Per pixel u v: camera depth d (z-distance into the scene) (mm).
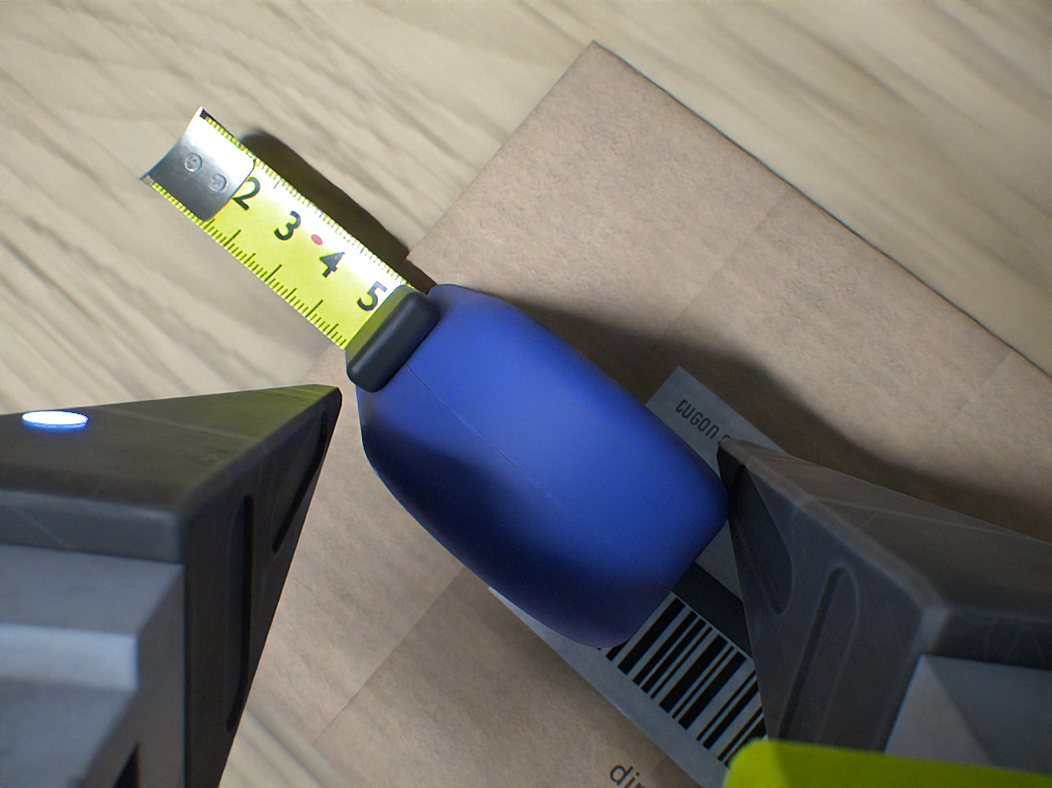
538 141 158
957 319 145
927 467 143
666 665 144
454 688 148
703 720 142
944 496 142
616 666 145
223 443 78
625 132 156
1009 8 155
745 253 151
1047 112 152
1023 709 60
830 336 147
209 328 167
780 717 88
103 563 60
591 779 143
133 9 178
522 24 166
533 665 147
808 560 86
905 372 145
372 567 153
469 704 147
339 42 171
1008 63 154
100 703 54
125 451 71
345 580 153
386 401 109
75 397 169
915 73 155
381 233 165
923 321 145
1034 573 72
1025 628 63
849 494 95
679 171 154
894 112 155
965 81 154
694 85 160
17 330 172
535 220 156
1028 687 62
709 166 153
